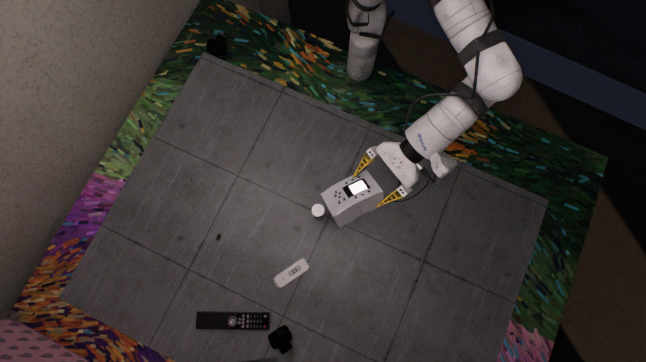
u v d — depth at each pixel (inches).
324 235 43.27
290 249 42.89
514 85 20.09
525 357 40.24
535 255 42.80
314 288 41.89
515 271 42.34
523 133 46.27
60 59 36.89
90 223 43.58
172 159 45.37
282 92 47.45
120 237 43.17
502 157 45.54
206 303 41.49
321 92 47.50
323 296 41.69
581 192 44.53
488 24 19.93
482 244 43.04
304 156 45.48
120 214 43.79
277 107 46.97
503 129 46.38
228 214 43.82
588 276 76.11
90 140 45.98
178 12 50.37
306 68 48.29
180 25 52.05
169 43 51.65
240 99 47.22
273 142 45.89
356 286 41.95
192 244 43.00
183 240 43.10
